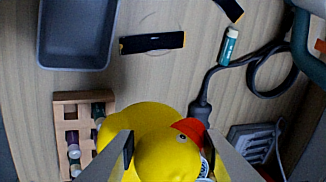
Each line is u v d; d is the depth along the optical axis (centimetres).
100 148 18.7
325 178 41.8
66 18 25.8
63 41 26.9
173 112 20.2
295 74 41.6
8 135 29.9
